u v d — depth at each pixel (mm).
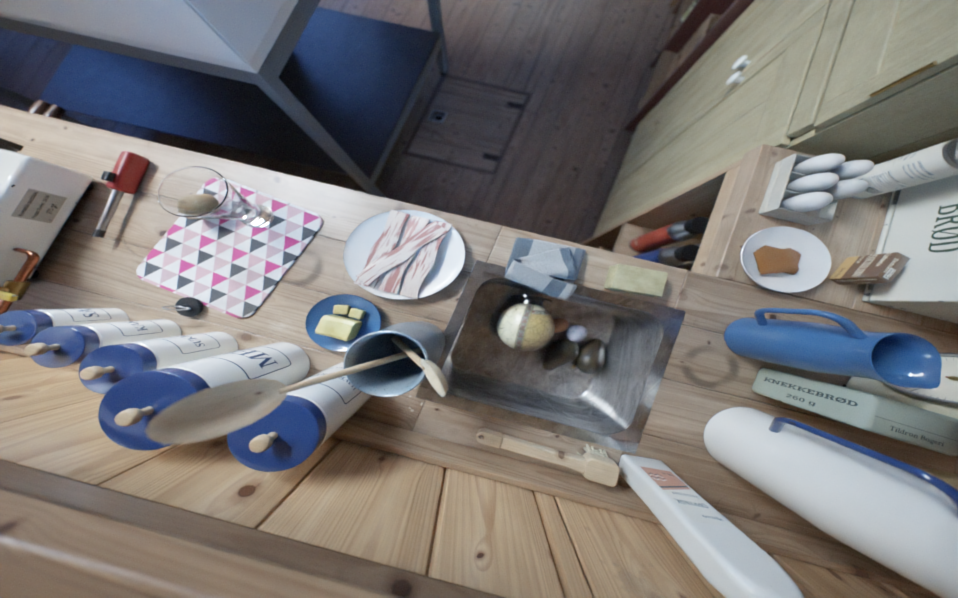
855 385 389
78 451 244
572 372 547
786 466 295
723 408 400
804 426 290
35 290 418
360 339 267
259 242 422
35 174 371
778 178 423
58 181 392
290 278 420
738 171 473
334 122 1141
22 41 1441
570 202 1349
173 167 440
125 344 298
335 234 428
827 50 459
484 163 1371
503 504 308
